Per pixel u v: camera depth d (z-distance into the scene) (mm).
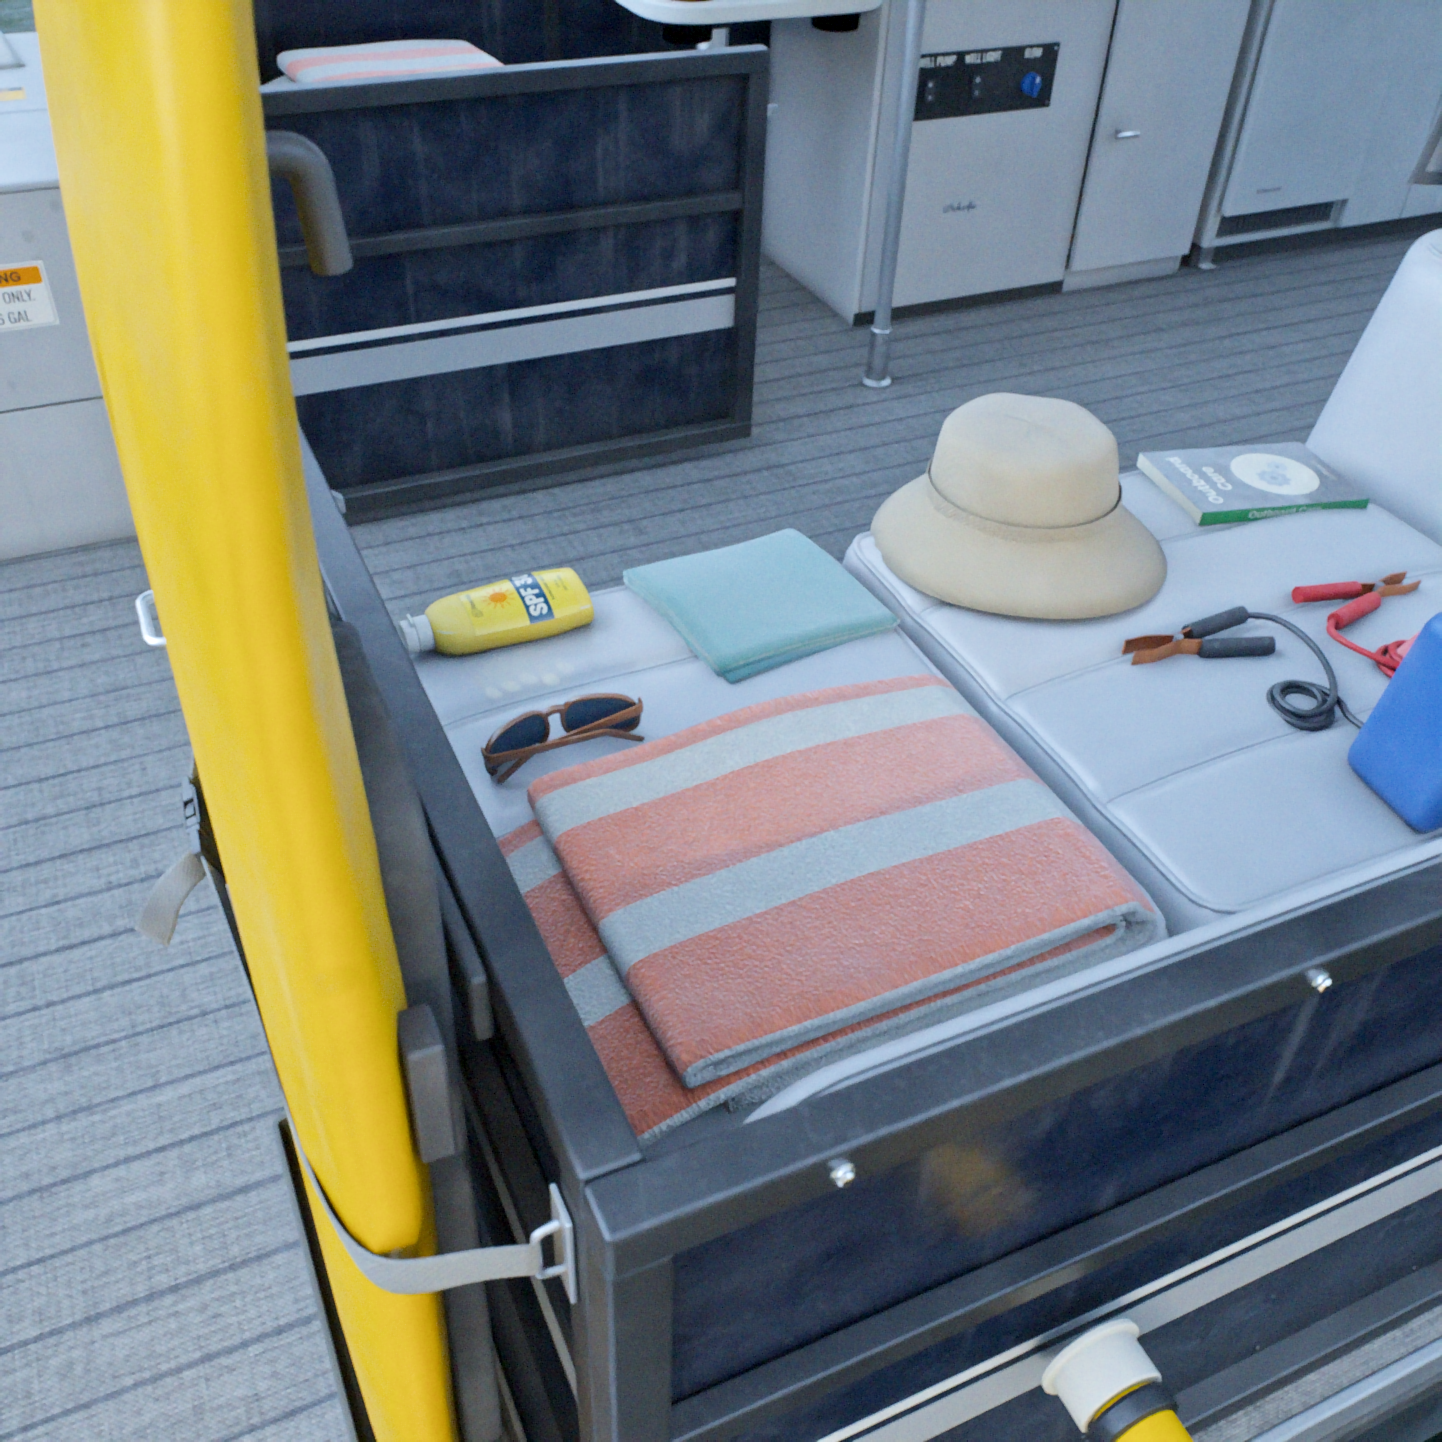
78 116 462
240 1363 1198
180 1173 1336
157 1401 1171
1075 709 1219
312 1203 814
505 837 1053
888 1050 684
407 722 829
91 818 1703
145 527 523
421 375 2146
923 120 2680
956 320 2944
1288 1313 1160
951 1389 926
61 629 1996
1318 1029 826
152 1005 1488
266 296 410
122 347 455
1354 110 3062
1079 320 2967
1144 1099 780
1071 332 2918
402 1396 748
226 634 441
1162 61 2812
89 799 1728
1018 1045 662
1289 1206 997
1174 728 1197
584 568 2166
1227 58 2874
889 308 2600
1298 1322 1190
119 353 470
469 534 2230
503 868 740
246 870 541
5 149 1923
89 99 428
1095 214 2968
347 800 522
